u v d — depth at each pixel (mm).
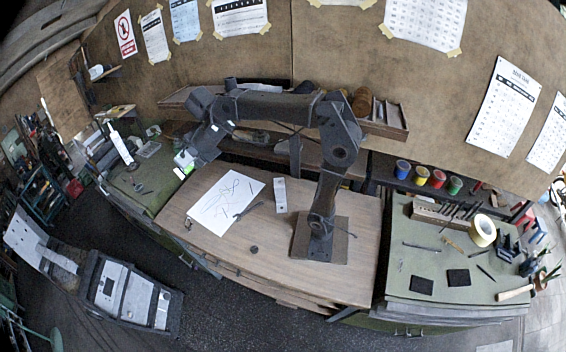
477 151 466
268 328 1049
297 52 486
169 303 977
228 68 585
